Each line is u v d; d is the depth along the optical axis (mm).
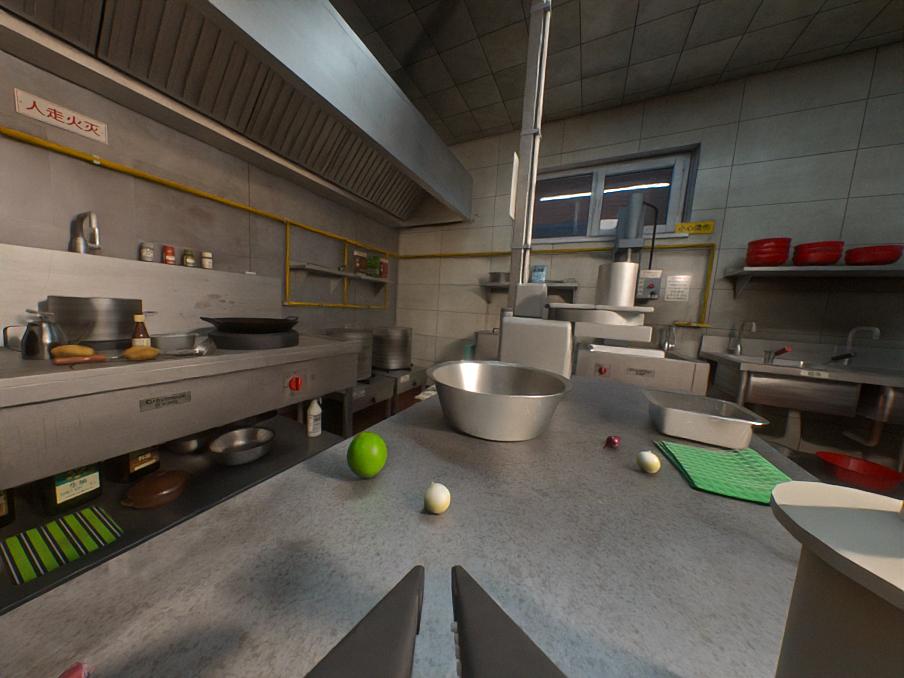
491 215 2860
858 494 148
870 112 1747
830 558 114
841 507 133
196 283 1604
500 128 2694
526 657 76
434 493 309
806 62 1852
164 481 1129
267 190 2002
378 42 1884
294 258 2233
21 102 1128
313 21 1154
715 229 2105
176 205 1578
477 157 2884
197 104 1415
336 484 353
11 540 937
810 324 1921
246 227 1905
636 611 221
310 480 358
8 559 872
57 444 759
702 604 229
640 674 182
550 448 482
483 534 288
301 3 1104
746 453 464
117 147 1367
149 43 1197
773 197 1959
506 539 283
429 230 3191
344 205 2582
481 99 2338
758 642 204
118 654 176
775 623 218
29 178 1164
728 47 1779
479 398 467
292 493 332
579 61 1937
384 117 1575
